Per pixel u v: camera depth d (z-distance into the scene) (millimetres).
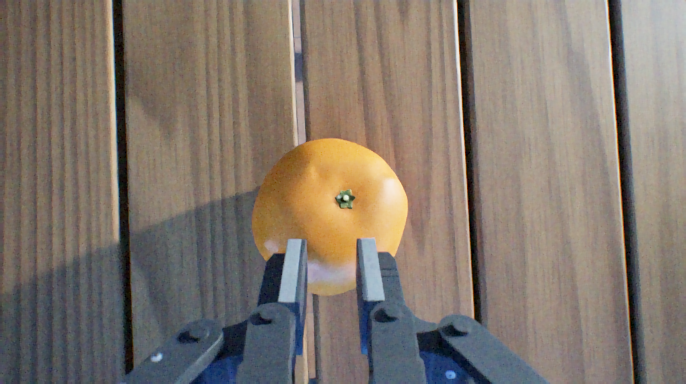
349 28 232
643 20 252
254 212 189
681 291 248
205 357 113
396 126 233
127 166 218
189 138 221
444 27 238
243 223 222
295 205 178
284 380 100
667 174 250
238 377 100
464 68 245
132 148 218
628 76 249
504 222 238
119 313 215
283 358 112
